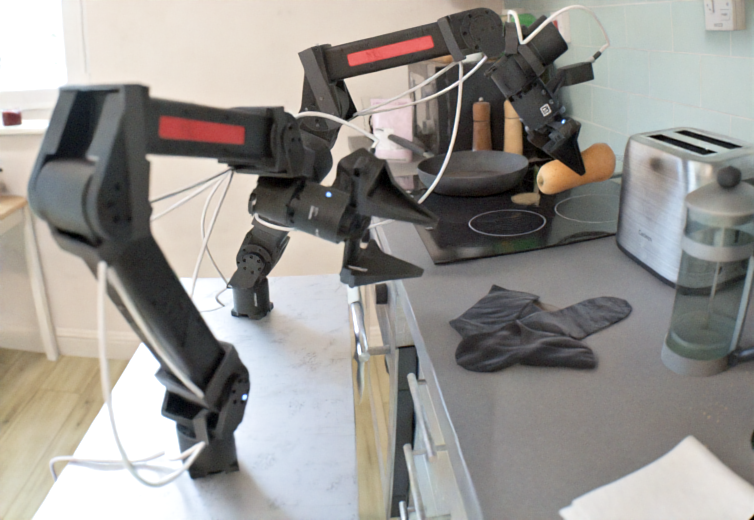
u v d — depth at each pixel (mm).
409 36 816
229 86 2170
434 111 1607
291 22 2141
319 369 734
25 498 1308
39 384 2010
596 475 348
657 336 536
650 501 282
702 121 869
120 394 687
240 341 834
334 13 2127
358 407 1806
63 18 2282
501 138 1561
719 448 309
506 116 1507
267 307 921
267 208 653
